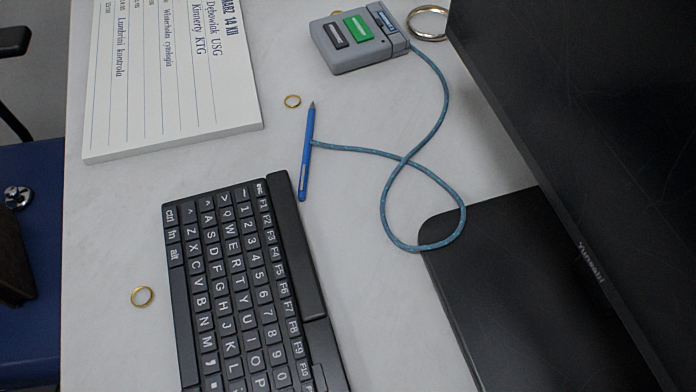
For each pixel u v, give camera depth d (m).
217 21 0.638
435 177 0.506
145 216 0.493
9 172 0.845
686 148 0.227
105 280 0.456
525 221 0.466
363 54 0.584
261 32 0.645
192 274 0.438
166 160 0.532
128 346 0.421
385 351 0.416
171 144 0.535
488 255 0.448
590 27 0.270
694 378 0.260
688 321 0.254
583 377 0.387
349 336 0.423
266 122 0.559
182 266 0.442
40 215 0.795
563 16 0.290
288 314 0.416
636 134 0.257
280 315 0.421
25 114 1.260
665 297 0.267
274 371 0.390
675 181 0.239
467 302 0.424
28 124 1.290
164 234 0.467
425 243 0.456
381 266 0.459
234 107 0.554
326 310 0.420
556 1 0.292
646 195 0.262
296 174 0.518
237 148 0.539
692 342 0.255
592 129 0.292
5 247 0.695
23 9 1.025
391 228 0.481
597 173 0.298
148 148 0.531
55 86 1.217
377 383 0.401
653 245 0.266
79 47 0.637
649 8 0.226
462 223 0.460
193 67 0.591
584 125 0.299
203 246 0.458
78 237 0.481
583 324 0.411
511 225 0.464
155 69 0.591
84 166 0.529
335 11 0.662
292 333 0.407
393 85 0.587
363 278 0.452
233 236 0.459
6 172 0.845
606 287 0.321
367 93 0.581
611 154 0.281
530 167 0.379
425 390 0.398
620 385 0.383
